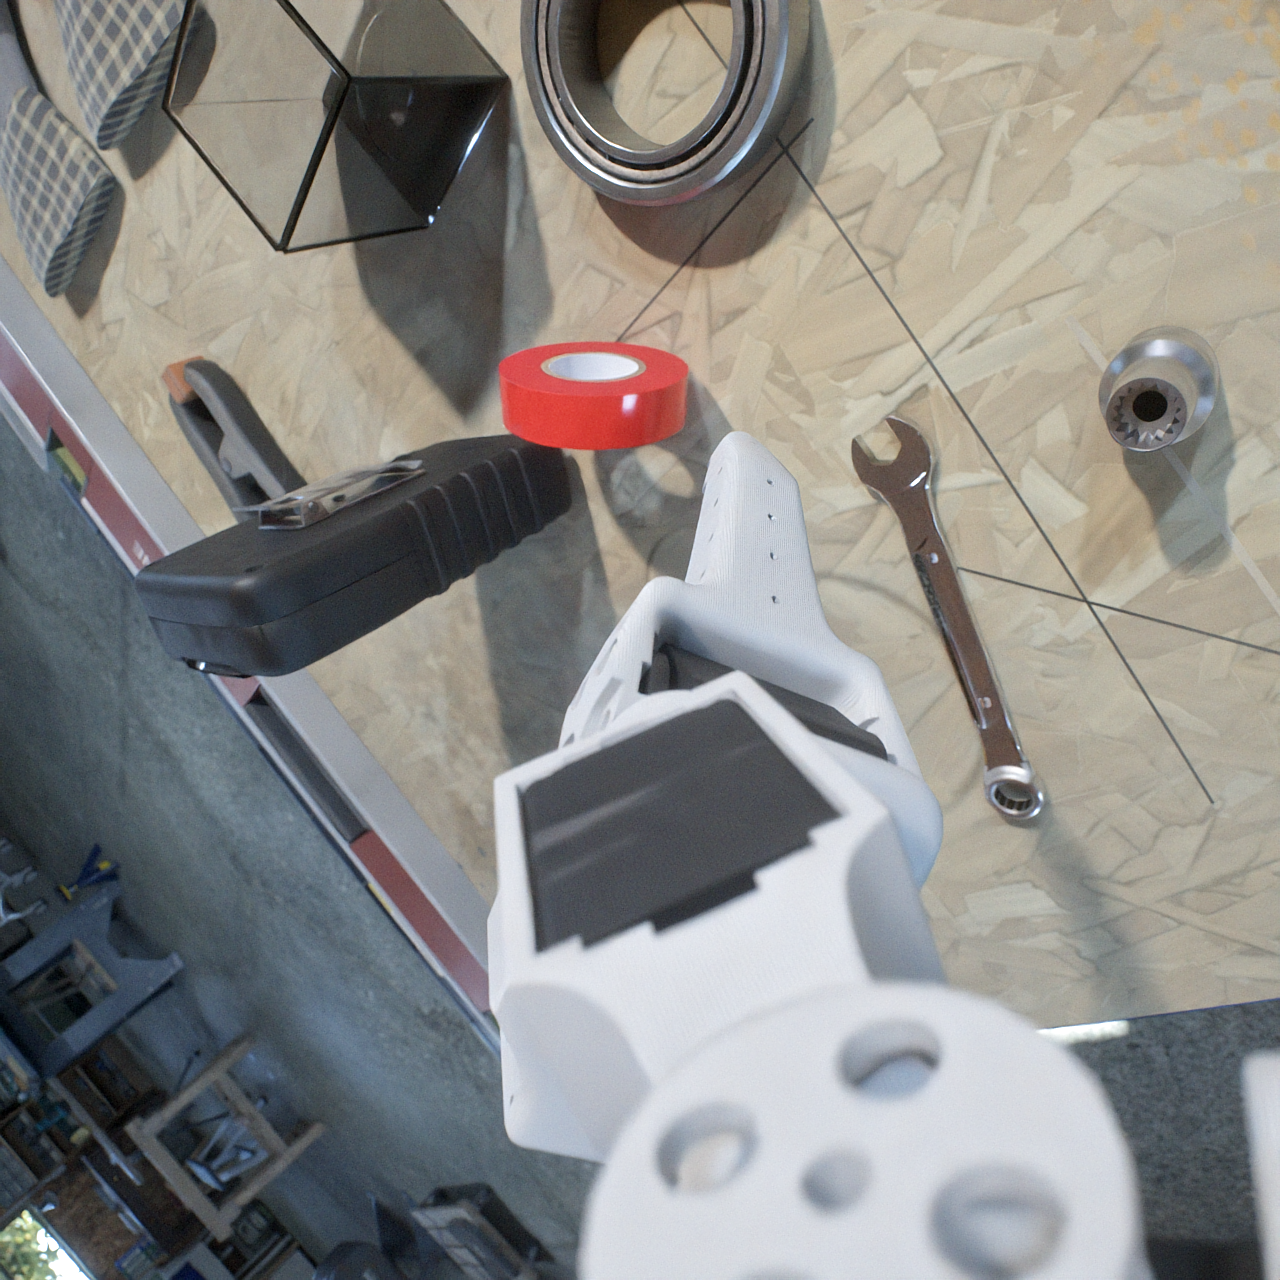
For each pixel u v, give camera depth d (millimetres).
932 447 302
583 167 301
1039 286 264
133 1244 7181
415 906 623
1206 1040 1480
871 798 65
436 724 553
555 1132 113
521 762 522
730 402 340
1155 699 302
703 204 309
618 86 305
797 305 308
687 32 284
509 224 357
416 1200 4582
